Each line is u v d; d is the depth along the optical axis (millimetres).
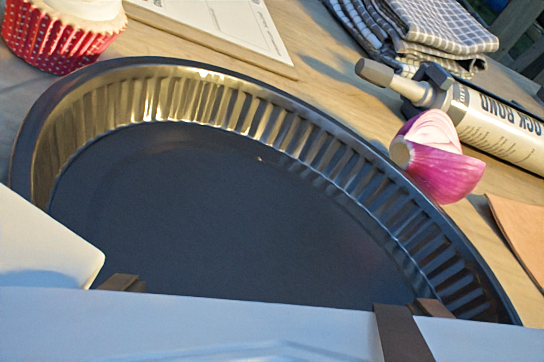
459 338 79
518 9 2683
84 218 315
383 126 596
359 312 87
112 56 437
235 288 335
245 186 405
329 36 694
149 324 74
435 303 152
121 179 349
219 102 435
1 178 308
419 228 455
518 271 529
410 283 427
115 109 375
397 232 459
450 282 434
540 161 681
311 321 80
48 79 382
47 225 169
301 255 385
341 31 727
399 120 627
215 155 412
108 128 376
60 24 361
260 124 454
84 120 351
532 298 508
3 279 150
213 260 341
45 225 169
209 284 327
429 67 625
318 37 674
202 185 383
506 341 80
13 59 378
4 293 84
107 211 326
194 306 83
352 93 614
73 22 363
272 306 87
